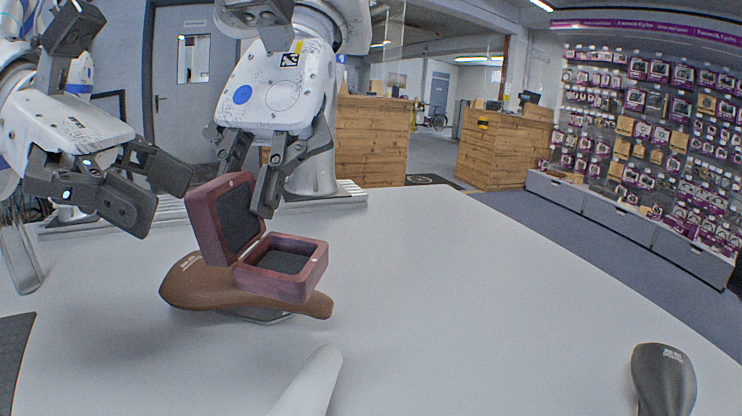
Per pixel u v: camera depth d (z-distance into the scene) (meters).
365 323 0.428
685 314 1.406
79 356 0.251
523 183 4.027
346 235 0.691
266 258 0.235
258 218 0.239
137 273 0.452
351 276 0.540
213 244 0.191
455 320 0.447
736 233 1.601
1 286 0.276
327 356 0.294
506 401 0.304
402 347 0.388
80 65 0.406
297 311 0.378
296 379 0.263
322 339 0.389
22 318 0.246
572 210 3.397
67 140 0.114
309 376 0.264
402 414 0.289
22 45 0.089
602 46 2.859
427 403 0.305
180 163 0.217
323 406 0.242
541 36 3.795
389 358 0.368
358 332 0.409
